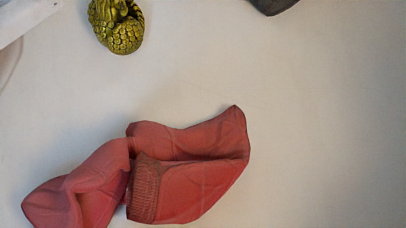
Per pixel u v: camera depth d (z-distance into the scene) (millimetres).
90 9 648
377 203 594
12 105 633
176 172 561
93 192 564
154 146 576
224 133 605
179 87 636
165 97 633
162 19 662
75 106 631
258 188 600
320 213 592
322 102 628
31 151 616
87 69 644
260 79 637
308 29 655
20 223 593
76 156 614
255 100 630
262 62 643
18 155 615
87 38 656
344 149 612
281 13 662
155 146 576
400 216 589
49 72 644
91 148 616
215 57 646
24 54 651
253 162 609
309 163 608
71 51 651
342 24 656
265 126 621
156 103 631
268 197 597
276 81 636
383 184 600
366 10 661
